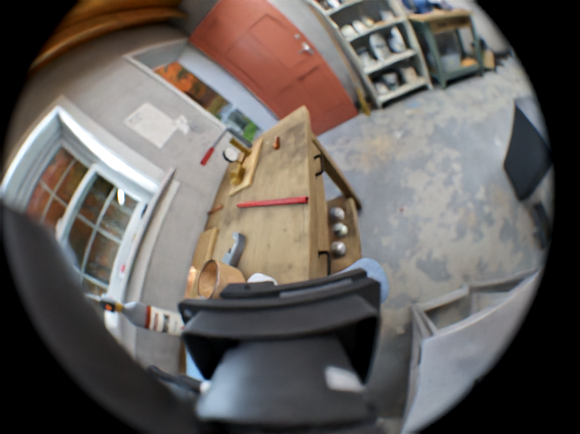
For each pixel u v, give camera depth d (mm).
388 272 759
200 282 334
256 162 655
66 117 211
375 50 882
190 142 817
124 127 505
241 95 1644
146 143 600
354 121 1643
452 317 299
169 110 741
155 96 671
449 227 575
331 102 1580
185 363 308
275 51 1162
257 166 643
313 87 1463
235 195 651
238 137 720
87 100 305
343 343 54
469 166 546
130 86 528
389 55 925
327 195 1433
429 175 805
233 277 316
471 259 374
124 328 256
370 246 937
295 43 1070
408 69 925
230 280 304
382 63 965
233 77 1447
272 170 542
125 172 546
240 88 1556
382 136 1267
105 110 410
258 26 930
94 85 322
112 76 414
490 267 234
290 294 72
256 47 1121
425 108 973
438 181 735
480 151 469
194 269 553
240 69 1343
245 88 1566
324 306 56
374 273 248
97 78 327
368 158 1287
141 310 238
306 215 342
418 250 682
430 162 825
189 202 719
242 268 394
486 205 382
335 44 996
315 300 60
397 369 323
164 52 838
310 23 945
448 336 87
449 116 744
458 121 661
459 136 646
